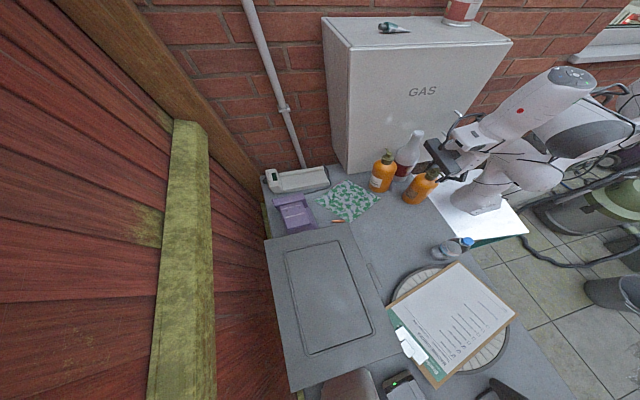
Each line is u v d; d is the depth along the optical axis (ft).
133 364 0.915
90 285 0.844
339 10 1.605
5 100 0.801
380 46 1.362
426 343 1.697
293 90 2.109
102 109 1.229
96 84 1.234
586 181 6.276
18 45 0.907
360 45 1.350
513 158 2.012
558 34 2.330
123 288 0.964
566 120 1.181
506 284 4.362
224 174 2.701
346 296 1.588
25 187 0.763
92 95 1.165
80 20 1.219
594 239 5.141
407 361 1.693
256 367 1.837
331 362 1.358
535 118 1.137
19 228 0.719
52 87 0.984
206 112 1.951
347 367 1.348
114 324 0.889
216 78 1.819
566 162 1.871
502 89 2.918
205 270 1.337
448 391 1.603
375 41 1.390
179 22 1.428
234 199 2.721
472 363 1.659
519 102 1.126
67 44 1.134
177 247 1.286
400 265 2.145
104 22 1.251
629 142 1.833
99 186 1.049
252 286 2.313
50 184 0.844
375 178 2.378
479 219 2.910
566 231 4.810
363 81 1.545
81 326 0.782
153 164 1.460
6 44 0.872
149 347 0.985
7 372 0.584
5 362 0.588
